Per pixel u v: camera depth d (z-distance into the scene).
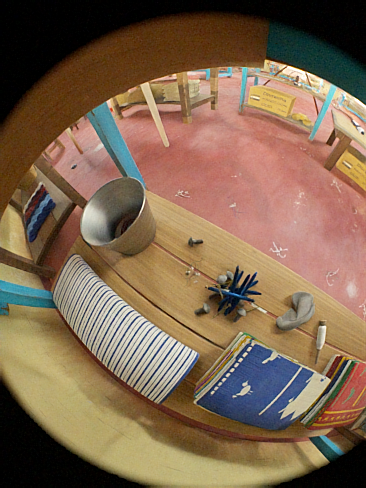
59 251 0.720
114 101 0.942
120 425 0.202
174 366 0.319
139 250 0.466
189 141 0.955
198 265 0.472
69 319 0.346
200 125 1.038
